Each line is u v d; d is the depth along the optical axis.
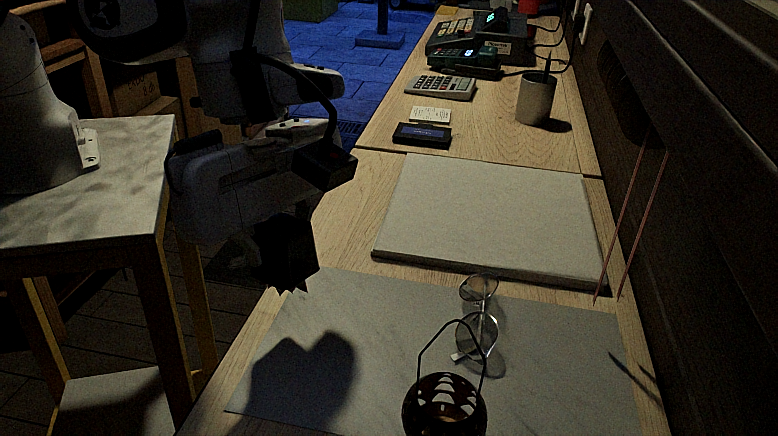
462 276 0.699
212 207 0.464
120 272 2.082
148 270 0.755
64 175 0.824
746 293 0.085
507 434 0.503
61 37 1.677
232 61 0.445
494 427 0.509
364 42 4.828
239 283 2.049
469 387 0.497
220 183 0.471
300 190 0.551
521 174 0.912
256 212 0.505
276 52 0.469
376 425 0.506
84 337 1.793
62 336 1.760
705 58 0.116
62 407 1.188
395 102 1.212
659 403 0.541
